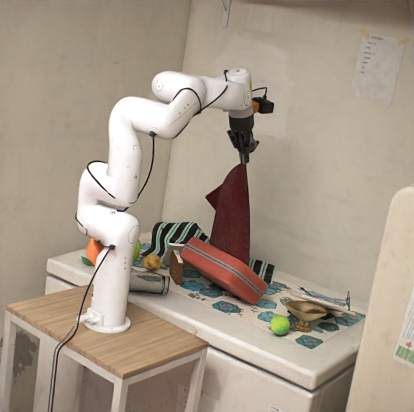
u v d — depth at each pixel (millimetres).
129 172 2051
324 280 2886
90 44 2673
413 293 2021
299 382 2179
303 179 2878
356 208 2777
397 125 2653
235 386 2308
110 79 2798
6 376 2270
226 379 2323
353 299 2719
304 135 2852
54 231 2780
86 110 2744
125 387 1973
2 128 2467
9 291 2683
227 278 2417
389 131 2671
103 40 2718
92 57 2698
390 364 2084
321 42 2766
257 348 2253
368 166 2731
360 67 2697
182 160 3172
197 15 3039
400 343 2059
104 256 2084
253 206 3014
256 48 2914
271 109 2488
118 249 2097
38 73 2524
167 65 3031
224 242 2590
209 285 2644
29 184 2623
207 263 2482
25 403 2903
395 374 2079
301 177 2882
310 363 2207
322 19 2752
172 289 2564
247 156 2529
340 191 2802
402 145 2652
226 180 2587
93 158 2839
